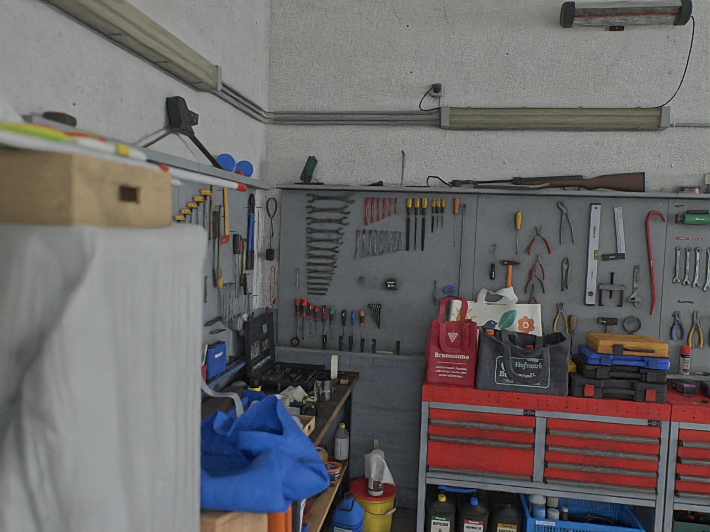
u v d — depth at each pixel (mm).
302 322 3625
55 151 975
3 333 938
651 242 3267
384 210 3493
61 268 945
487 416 3054
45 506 907
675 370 3284
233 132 3141
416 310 3505
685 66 3219
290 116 3597
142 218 1207
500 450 3053
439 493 3354
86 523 926
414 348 3520
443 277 3467
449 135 3448
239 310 3268
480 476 3051
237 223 3176
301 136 3593
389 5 3461
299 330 3631
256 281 3497
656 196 3139
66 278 949
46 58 1675
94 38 1895
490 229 3407
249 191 3344
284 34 3575
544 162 3367
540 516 3097
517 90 3369
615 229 3294
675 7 3043
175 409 1242
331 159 3571
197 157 2711
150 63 2233
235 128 3168
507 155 3401
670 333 3278
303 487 1640
